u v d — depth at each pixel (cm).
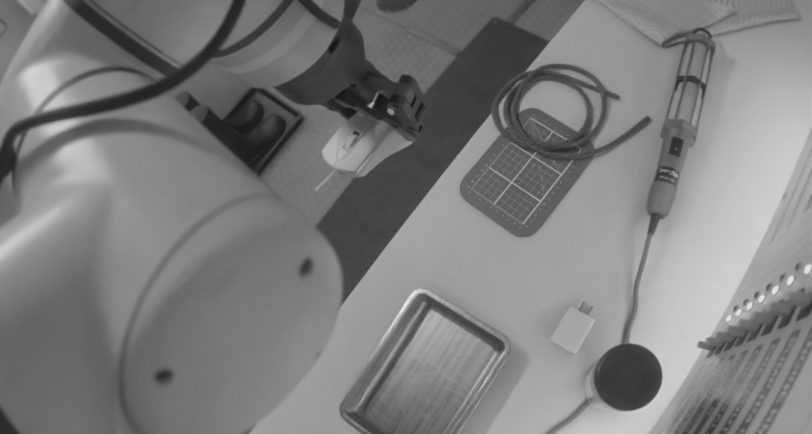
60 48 17.7
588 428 63.0
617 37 83.1
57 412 10.5
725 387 31.2
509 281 71.2
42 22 17.7
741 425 23.4
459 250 73.7
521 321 69.1
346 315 72.4
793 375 20.8
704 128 75.4
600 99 79.2
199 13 22.4
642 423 62.2
